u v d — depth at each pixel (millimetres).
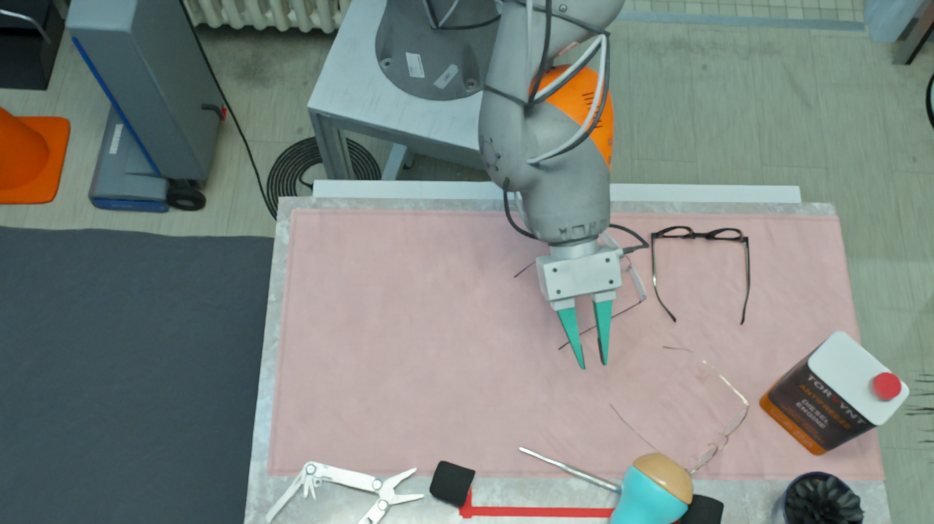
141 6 1741
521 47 944
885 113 2496
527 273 1289
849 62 2565
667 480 1085
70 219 2328
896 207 2377
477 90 1542
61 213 2335
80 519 2018
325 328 1251
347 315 1259
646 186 1354
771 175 2411
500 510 1154
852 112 2496
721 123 2475
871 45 2590
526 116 987
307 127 2451
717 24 2610
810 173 2415
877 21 2558
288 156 2406
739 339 1253
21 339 2188
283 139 2435
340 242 1304
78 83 2499
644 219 1327
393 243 1305
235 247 2291
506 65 959
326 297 1269
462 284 1280
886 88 2530
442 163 2411
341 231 1312
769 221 1328
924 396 2168
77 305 2226
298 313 1259
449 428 1196
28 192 2339
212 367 2166
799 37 2598
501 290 1277
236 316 2220
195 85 2098
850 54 2576
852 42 2594
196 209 2327
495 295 1274
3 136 2221
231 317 2219
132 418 2112
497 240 1309
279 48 2557
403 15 1417
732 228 1268
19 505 2029
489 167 1023
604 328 1084
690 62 2557
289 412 1202
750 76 2540
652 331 1256
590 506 1158
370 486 1147
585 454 1184
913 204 2381
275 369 1226
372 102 1537
